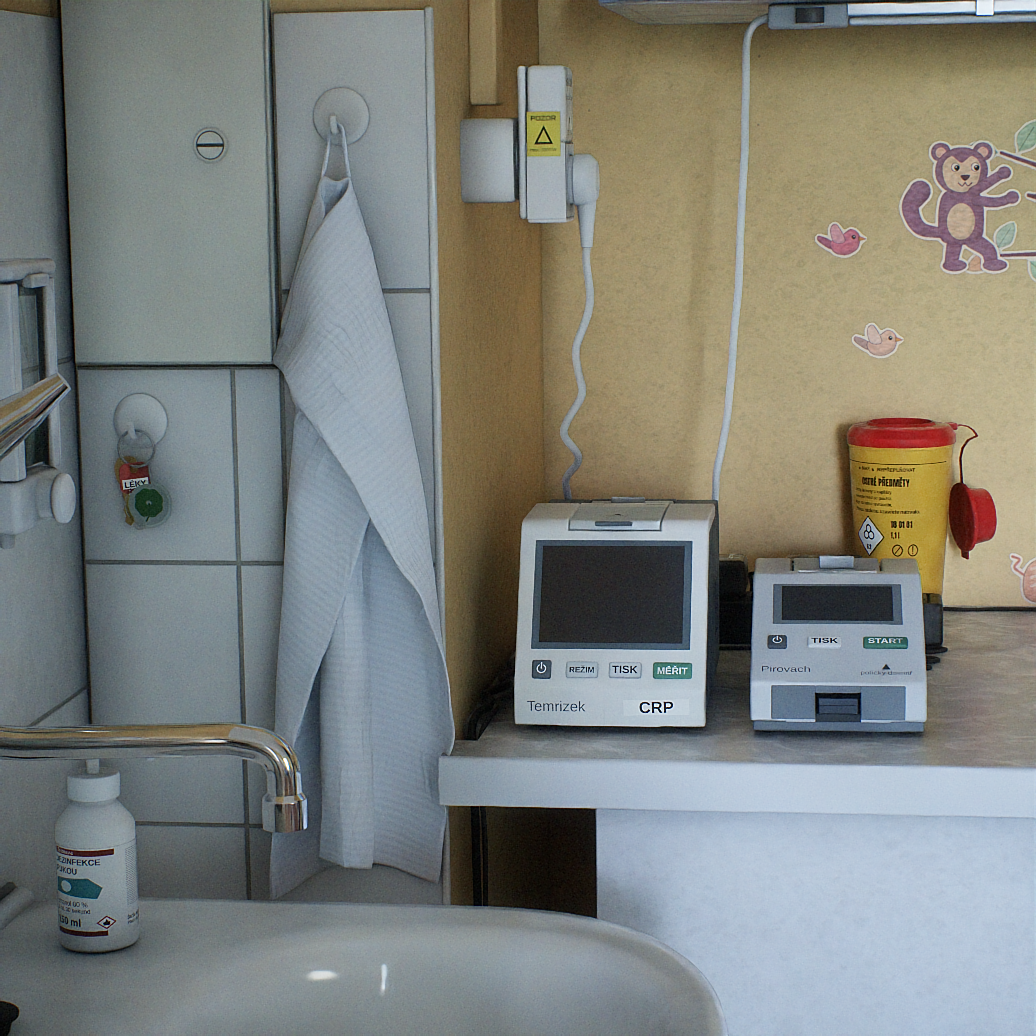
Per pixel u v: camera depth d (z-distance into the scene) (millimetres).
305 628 1846
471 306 2020
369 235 1848
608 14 2396
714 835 1869
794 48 2377
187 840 1936
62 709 1868
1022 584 2420
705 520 1972
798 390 2423
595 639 1946
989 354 2393
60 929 1633
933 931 1857
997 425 2402
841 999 1874
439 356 1857
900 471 2297
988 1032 1862
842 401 2419
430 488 1870
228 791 1926
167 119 1846
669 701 1928
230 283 1857
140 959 1613
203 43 1834
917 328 2399
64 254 1868
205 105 1840
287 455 1881
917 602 1982
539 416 2429
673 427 2445
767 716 1917
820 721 1913
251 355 1863
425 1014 1658
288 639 1855
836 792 1831
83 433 1900
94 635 1922
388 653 1889
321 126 1837
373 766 1899
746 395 2431
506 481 2215
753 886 1870
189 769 1927
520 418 2300
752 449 2438
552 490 2471
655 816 1873
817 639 1947
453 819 1947
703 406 2438
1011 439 2402
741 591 2270
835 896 1863
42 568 1823
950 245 2382
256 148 1840
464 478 1990
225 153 1843
